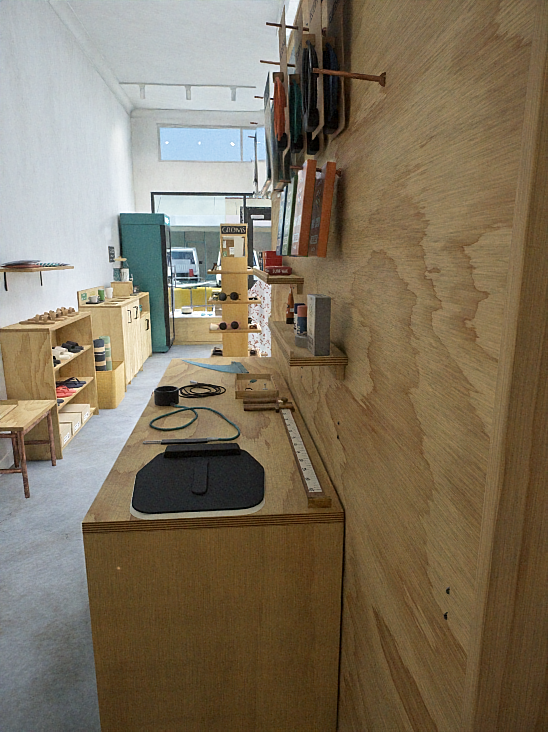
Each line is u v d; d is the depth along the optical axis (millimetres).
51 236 4176
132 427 4054
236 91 6780
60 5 4390
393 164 648
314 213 984
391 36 647
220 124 7809
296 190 1067
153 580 949
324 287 1134
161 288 6913
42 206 3985
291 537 954
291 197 1084
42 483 3055
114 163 6554
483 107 419
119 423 4150
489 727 454
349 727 959
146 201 7966
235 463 1157
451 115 479
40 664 1702
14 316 3432
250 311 4138
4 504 2796
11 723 1487
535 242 358
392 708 692
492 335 411
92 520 917
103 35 5062
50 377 3284
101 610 954
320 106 886
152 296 6926
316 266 1233
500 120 393
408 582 619
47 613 1945
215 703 1024
